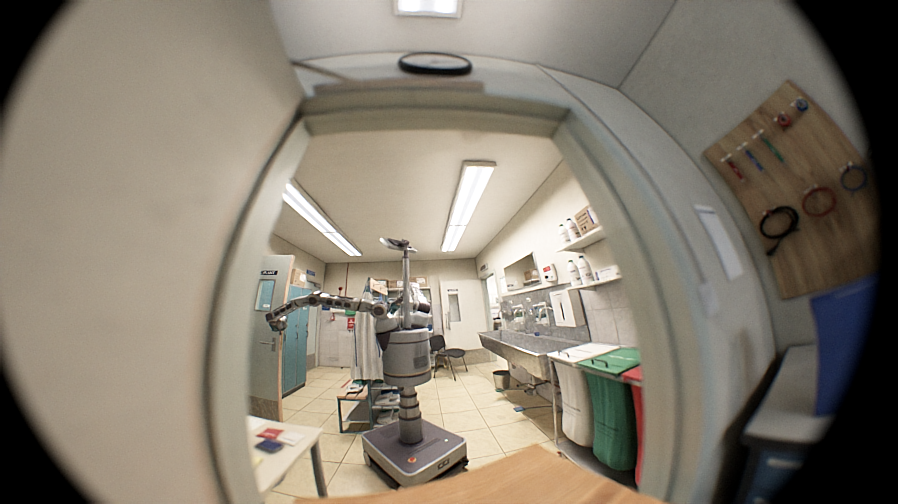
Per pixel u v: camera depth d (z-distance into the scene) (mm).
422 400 2067
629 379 543
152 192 134
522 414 1490
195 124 176
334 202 2072
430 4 511
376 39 680
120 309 87
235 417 215
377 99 517
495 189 2040
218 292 269
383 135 1293
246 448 197
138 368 86
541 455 369
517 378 2436
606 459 477
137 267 116
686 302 253
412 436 953
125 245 103
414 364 1125
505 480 296
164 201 152
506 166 1686
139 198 118
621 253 433
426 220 2671
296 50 650
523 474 306
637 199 376
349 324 3888
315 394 2075
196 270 200
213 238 234
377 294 4274
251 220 358
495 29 647
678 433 163
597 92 739
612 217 459
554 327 1752
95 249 69
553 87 656
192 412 125
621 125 569
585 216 1169
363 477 751
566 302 1469
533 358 1304
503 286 3103
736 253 336
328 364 3497
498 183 1937
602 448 533
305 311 2756
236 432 199
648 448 207
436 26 640
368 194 1990
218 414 180
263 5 192
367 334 1716
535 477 285
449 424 1477
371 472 809
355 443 1140
